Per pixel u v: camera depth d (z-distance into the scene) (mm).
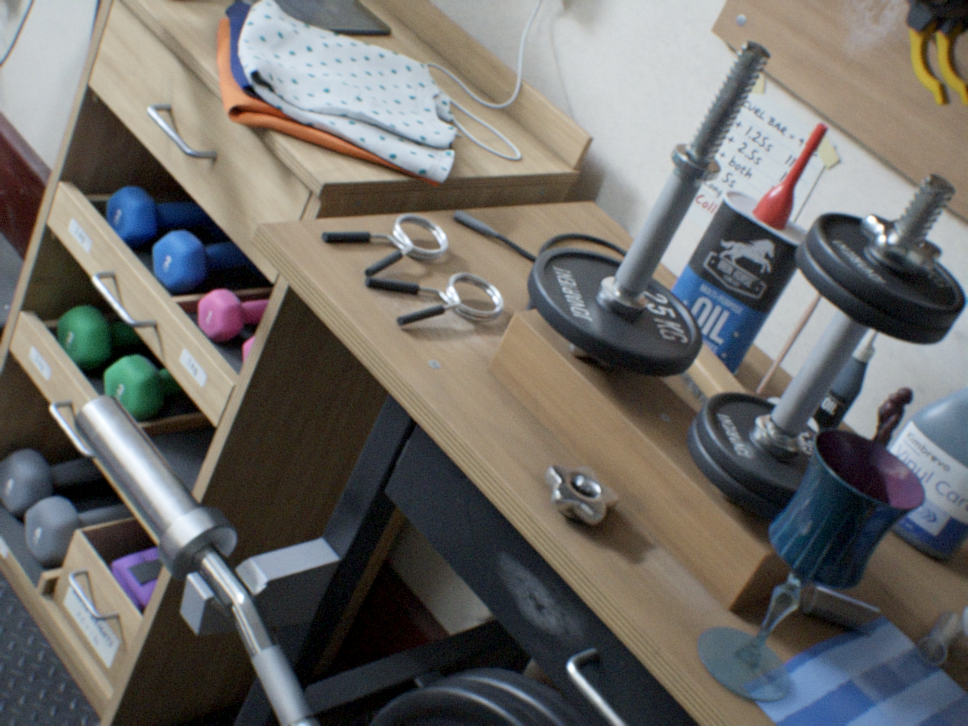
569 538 1211
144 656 1858
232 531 1379
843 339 1156
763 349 1696
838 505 1050
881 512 1040
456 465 1309
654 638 1150
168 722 2006
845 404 1503
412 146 1600
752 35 1639
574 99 1841
